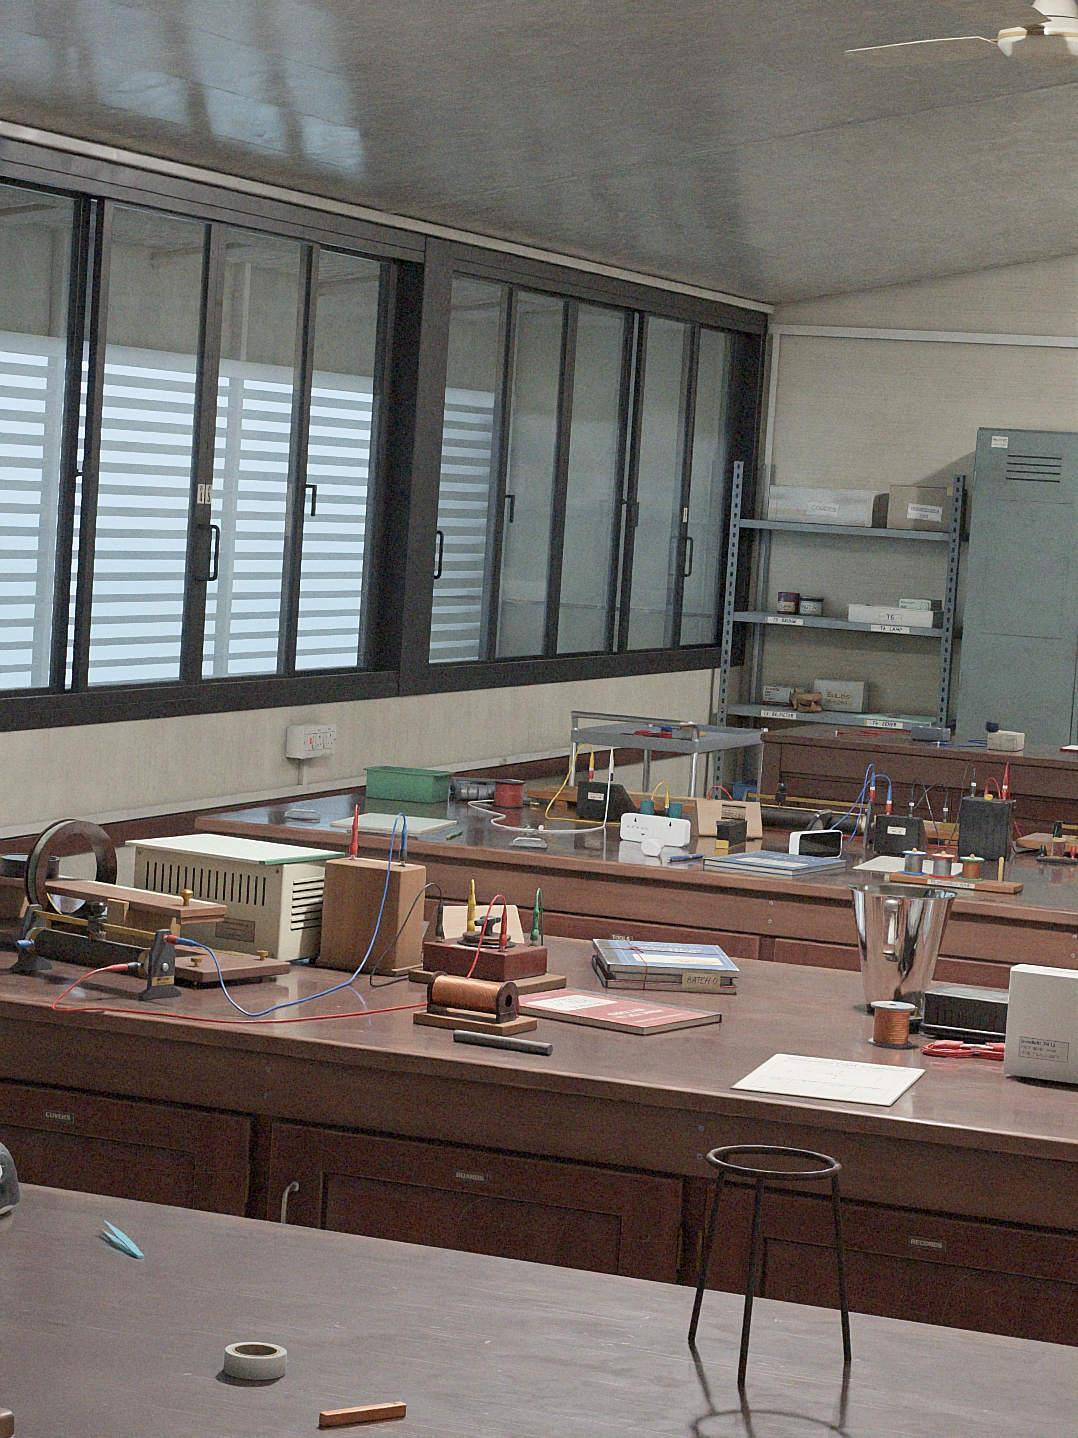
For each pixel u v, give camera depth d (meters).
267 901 5.186
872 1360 3.042
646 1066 4.515
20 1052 4.755
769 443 13.061
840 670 13.012
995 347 12.728
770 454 13.062
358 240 9.496
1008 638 12.260
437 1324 3.072
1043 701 12.222
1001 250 12.207
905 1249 4.269
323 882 5.271
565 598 13.574
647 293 11.753
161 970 4.821
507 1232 4.472
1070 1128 4.257
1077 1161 4.180
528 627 13.640
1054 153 10.038
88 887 5.202
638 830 7.374
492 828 7.466
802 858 7.133
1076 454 12.137
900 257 12.058
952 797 10.433
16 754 7.974
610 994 5.046
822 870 7.035
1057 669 12.198
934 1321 4.258
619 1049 4.638
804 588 13.051
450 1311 3.123
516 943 5.188
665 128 8.797
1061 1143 4.184
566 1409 2.817
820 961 6.804
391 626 10.027
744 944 6.863
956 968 6.699
